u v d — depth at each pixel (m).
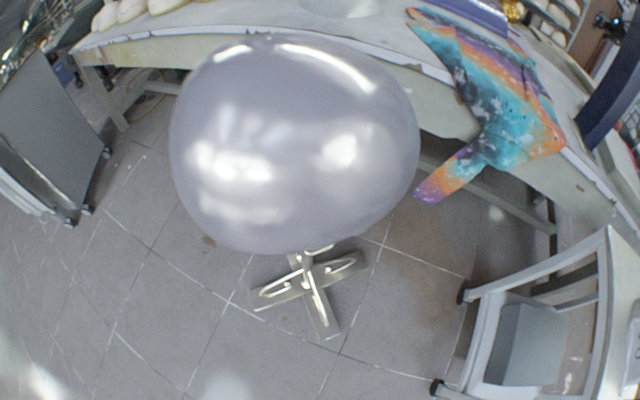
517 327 0.460
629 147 1.235
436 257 0.886
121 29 0.496
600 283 0.192
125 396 0.574
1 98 0.231
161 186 1.018
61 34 0.668
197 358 0.704
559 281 0.616
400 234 0.930
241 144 0.115
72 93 1.610
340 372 0.705
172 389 0.632
